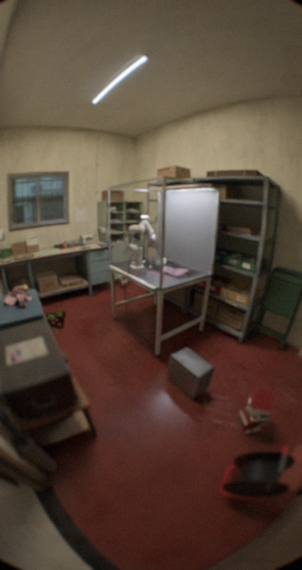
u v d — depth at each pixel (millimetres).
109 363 1787
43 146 2445
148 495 640
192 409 1291
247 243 2200
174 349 2014
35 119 1968
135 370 1715
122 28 522
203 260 2125
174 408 1310
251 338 2134
